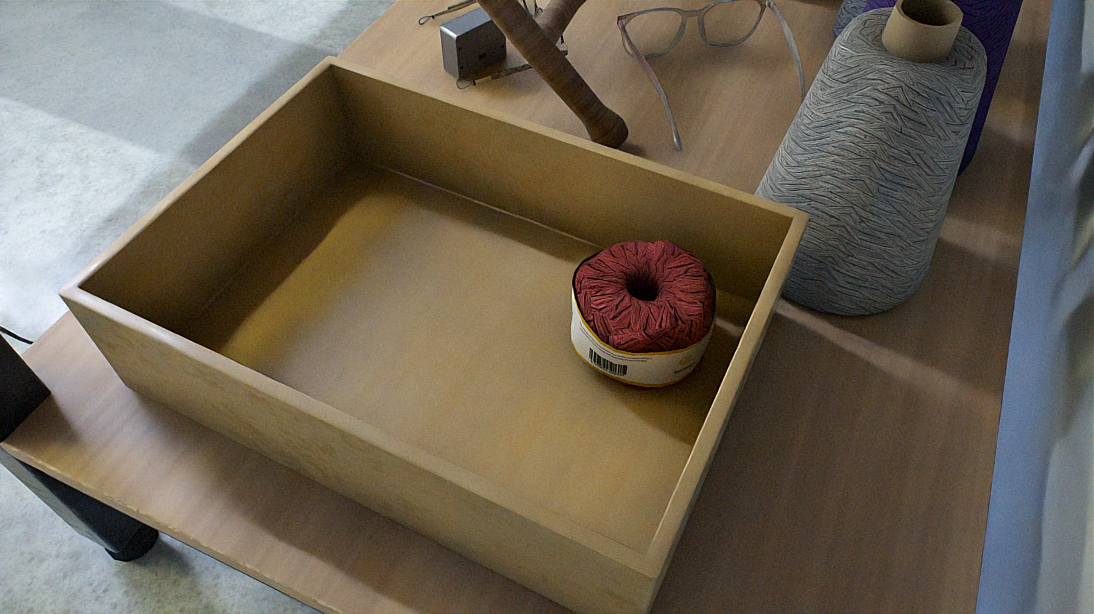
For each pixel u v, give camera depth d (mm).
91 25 1078
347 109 579
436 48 718
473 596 418
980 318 536
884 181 460
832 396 497
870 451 474
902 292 526
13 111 965
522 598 418
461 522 393
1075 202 633
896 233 484
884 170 455
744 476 463
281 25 1084
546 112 664
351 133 597
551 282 540
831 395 498
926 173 457
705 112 667
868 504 453
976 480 463
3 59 1029
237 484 456
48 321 772
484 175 563
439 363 499
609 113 614
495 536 386
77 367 503
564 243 563
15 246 831
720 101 676
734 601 419
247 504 448
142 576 622
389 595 418
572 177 525
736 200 476
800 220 464
